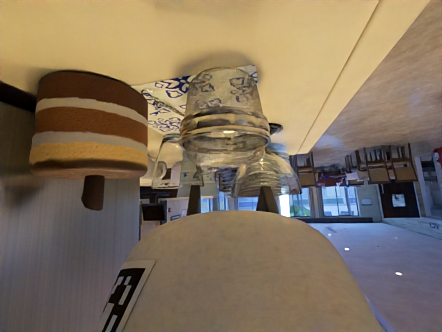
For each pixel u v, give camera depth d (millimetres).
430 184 8993
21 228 159
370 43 134
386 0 104
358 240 6339
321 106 232
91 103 147
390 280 3553
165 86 173
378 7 108
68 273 191
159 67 149
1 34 113
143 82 167
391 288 3274
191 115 137
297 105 227
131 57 137
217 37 123
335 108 240
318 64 154
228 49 134
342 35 126
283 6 104
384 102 2345
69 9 100
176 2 99
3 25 108
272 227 54
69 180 200
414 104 2444
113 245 245
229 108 129
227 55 139
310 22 115
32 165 142
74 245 199
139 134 175
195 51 134
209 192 371
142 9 102
